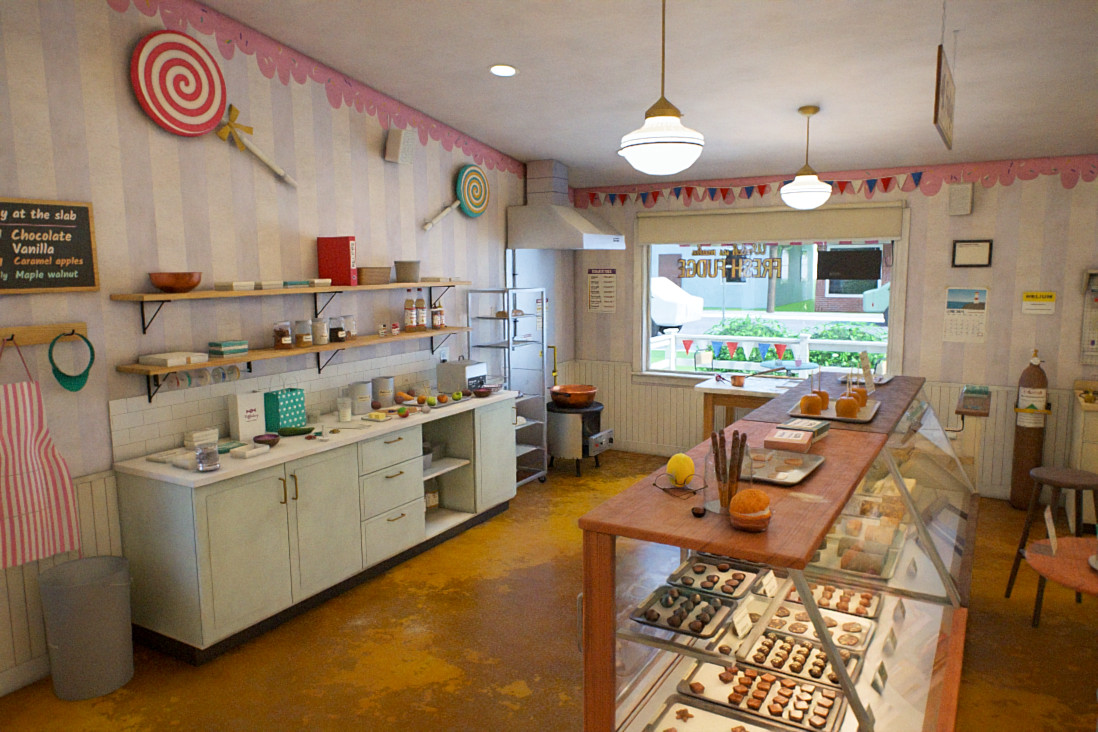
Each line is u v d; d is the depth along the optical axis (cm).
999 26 359.3
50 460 338.2
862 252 620.1
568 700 324.0
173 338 391.1
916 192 591.9
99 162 354.3
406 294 541.5
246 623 367.5
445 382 548.9
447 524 507.8
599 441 657.5
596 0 360.4
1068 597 418.0
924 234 592.7
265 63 428.8
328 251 463.4
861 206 606.5
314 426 445.4
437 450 523.0
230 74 410.3
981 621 391.2
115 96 358.9
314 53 448.8
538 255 688.0
